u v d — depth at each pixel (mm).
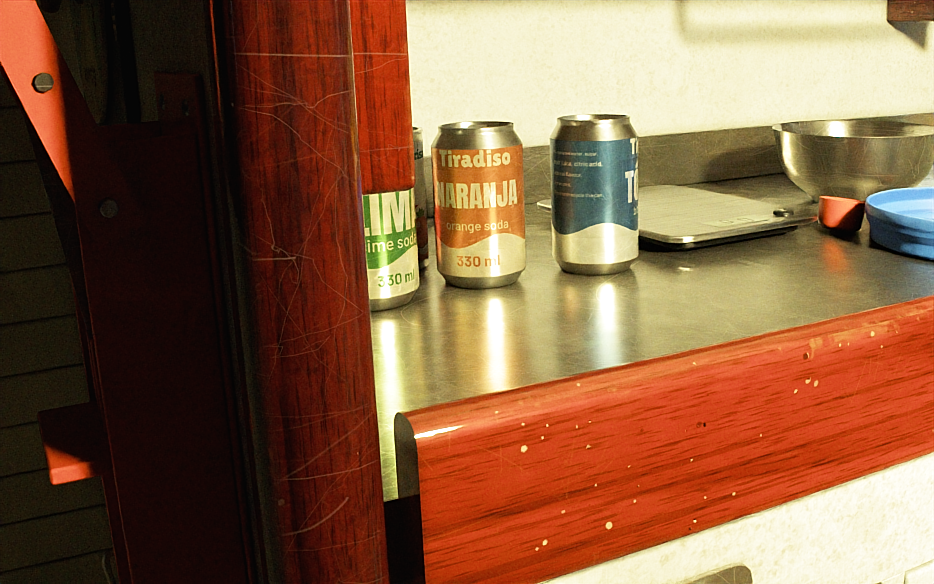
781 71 1189
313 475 363
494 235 711
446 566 400
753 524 503
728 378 445
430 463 386
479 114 1024
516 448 402
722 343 458
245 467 460
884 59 1262
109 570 865
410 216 677
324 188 341
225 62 325
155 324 434
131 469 443
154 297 431
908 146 920
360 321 360
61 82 386
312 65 329
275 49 323
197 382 448
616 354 574
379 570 387
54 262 1389
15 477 1429
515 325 638
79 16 700
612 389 419
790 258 783
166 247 429
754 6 1150
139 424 440
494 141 697
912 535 567
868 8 1231
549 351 585
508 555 412
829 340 471
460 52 1000
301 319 347
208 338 446
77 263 454
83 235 412
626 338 602
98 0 594
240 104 326
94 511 1492
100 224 405
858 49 1238
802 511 517
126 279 424
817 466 485
